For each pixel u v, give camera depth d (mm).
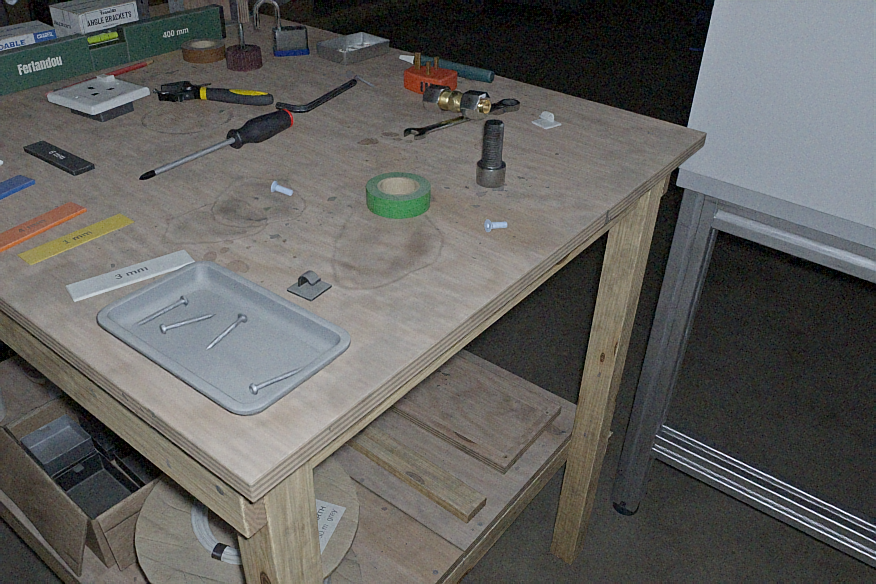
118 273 611
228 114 914
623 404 1688
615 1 4953
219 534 824
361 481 1089
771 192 971
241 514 496
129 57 1067
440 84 971
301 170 789
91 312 570
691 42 4192
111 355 529
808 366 1821
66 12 1078
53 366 610
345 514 854
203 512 835
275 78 1029
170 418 479
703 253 1089
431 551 993
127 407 542
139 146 828
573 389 1725
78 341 541
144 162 794
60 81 999
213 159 805
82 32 1080
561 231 698
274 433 472
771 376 1785
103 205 712
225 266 630
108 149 819
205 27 1145
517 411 1196
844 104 871
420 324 572
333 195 744
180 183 756
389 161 814
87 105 855
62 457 1029
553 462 1165
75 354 530
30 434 1057
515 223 708
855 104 864
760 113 936
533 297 2030
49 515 950
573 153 849
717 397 1717
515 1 4358
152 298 571
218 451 457
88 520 905
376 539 1006
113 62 1050
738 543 1380
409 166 805
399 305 592
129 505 933
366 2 4590
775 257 2250
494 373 1272
